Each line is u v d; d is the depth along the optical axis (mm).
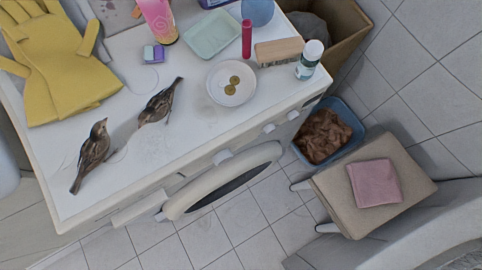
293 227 1262
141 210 553
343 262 793
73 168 496
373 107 1169
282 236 1252
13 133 585
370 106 1184
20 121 523
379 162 817
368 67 1074
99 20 580
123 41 571
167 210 746
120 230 1274
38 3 570
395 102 1039
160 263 1230
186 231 1266
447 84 826
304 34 1032
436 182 1057
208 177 672
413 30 833
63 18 553
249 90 528
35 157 505
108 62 558
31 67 536
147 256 1240
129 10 587
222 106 526
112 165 496
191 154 501
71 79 511
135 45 568
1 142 536
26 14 553
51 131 517
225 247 1243
